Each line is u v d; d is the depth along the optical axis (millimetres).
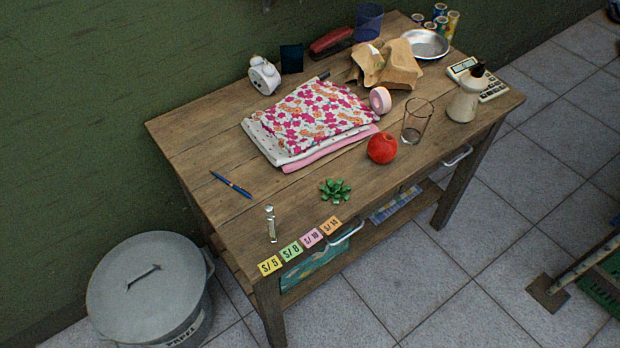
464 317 1486
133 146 1094
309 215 887
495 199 1797
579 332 1457
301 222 876
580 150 1970
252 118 1062
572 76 2300
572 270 1382
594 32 2556
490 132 1204
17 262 1115
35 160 946
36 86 838
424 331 1455
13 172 933
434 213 1649
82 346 1417
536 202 1789
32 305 1266
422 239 1676
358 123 1014
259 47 1133
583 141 2006
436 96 1117
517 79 2281
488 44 2024
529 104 2161
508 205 1778
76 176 1046
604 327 1468
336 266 1392
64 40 812
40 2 744
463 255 1634
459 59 1215
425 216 1742
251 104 1094
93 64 880
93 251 1272
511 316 1489
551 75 2304
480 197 1802
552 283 1561
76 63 856
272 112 1042
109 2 816
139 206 1263
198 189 926
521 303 1518
